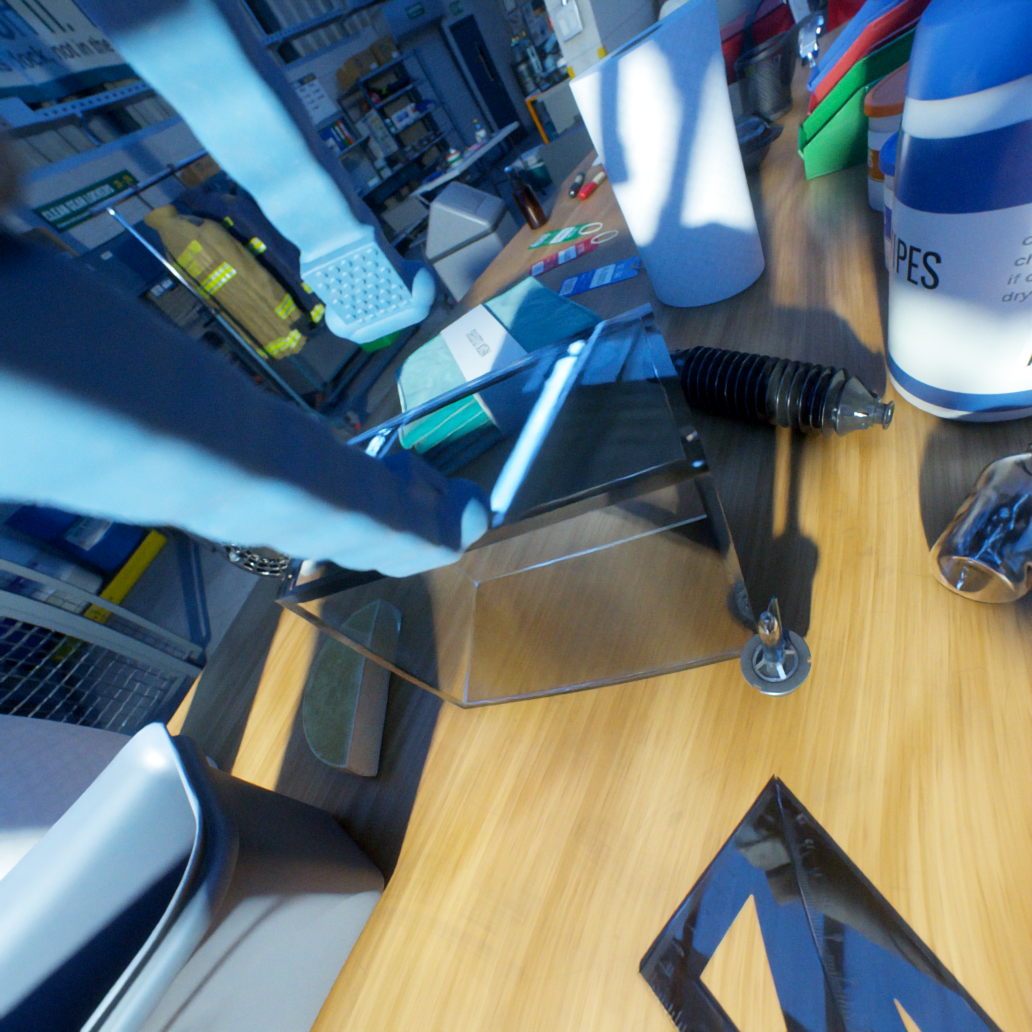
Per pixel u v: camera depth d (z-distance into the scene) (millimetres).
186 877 150
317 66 5099
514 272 776
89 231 3618
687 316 463
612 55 358
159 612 2842
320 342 3173
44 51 3455
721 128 348
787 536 275
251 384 57
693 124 337
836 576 245
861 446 284
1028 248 178
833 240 429
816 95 619
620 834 217
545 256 759
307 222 114
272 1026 200
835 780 188
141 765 223
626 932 188
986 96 160
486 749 282
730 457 332
